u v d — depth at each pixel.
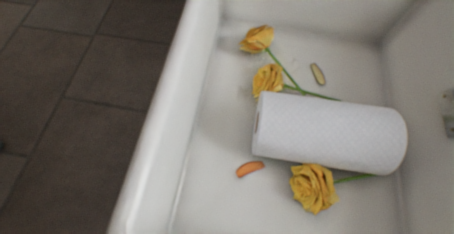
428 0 0.477
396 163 0.383
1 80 1.379
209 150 0.496
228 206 0.451
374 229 0.433
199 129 0.515
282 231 0.433
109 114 1.283
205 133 0.512
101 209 1.087
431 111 0.422
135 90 1.344
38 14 1.592
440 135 0.396
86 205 1.094
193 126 0.513
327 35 0.621
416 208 0.417
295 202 0.453
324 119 0.389
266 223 0.438
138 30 1.529
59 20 1.567
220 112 0.532
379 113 0.398
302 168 0.429
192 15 0.387
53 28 1.539
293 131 0.389
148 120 0.311
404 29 0.534
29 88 1.354
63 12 1.597
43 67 1.414
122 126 1.254
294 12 0.583
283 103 0.404
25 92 1.343
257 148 0.411
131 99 1.320
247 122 0.522
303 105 0.403
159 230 0.375
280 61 0.589
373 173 0.418
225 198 0.457
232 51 0.602
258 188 0.464
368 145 0.380
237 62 0.588
